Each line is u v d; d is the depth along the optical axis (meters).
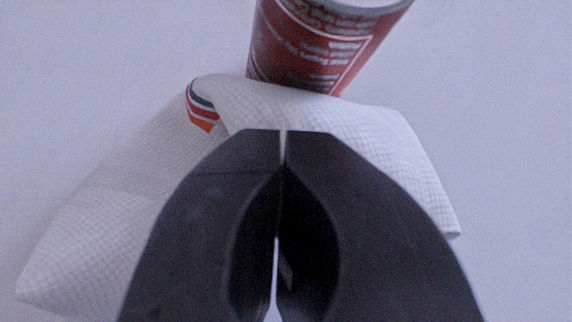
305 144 0.111
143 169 0.174
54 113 0.203
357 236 0.076
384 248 0.074
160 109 0.204
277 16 0.123
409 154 0.146
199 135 0.209
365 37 0.119
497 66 0.250
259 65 0.166
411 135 0.165
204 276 0.066
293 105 0.137
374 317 0.062
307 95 0.145
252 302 0.115
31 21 0.210
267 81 0.170
